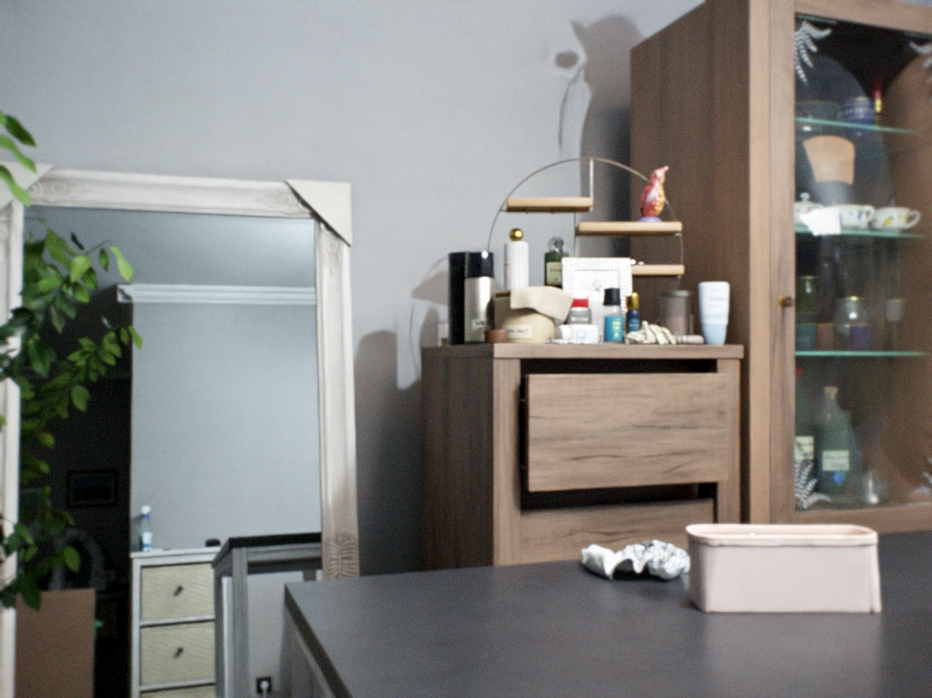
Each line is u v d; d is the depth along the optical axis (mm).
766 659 942
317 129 1973
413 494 2044
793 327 1686
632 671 906
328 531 1843
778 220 1676
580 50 2195
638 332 1629
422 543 1882
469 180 2094
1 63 1761
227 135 1907
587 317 1634
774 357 1671
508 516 1502
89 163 1815
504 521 1499
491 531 1501
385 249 2024
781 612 1118
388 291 2026
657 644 992
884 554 1451
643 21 2255
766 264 1662
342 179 1992
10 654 1632
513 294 1578
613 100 2225
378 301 2018
